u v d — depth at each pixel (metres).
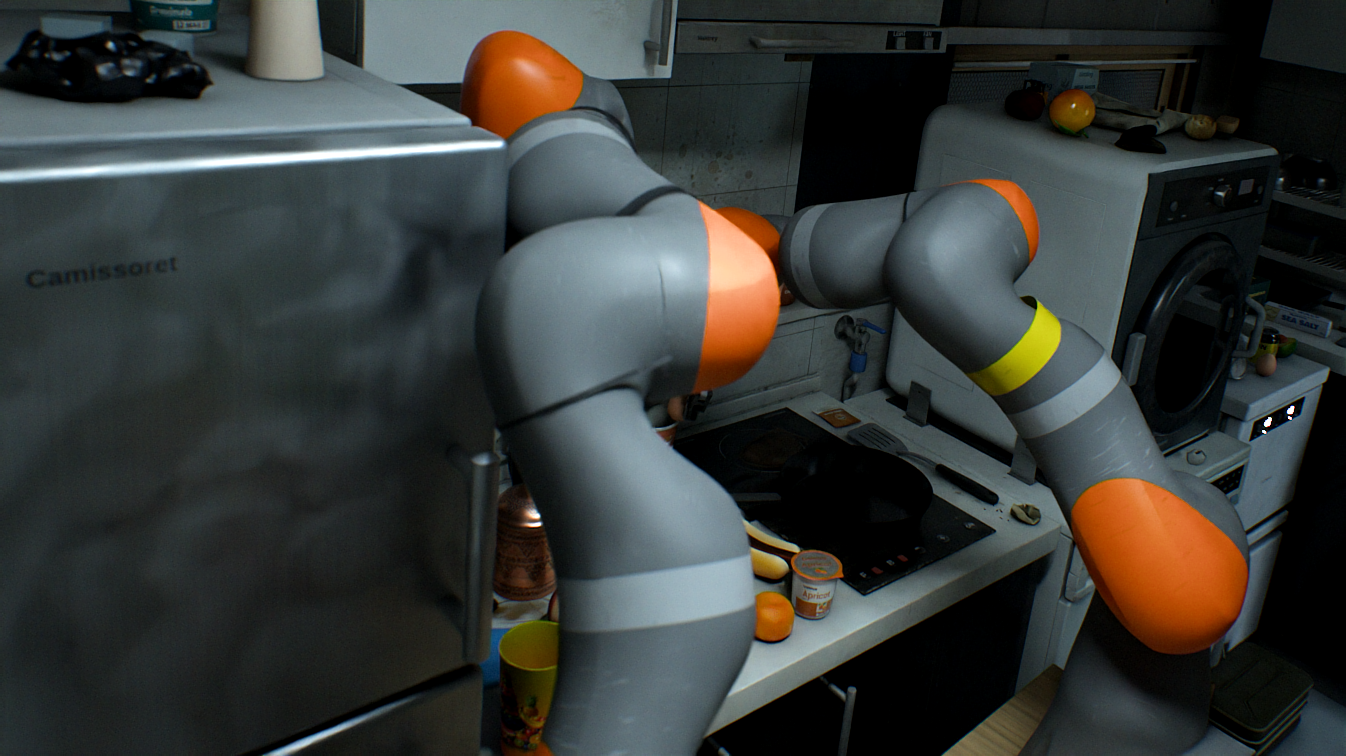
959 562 1.659
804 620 1.481
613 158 0.926
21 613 0.712
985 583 1.681
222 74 0.941
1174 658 1.297
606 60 1.408
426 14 1.231
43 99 0.791
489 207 0.861
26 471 0.691
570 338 0.745
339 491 0.842
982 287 1.200
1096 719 1.284
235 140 0.757
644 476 0.744
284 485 0.810
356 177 0.782
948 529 1.735
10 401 0.674
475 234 0.859
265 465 0.796
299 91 0.915
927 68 2.339
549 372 0.740
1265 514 2.720
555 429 0.737
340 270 0.793
